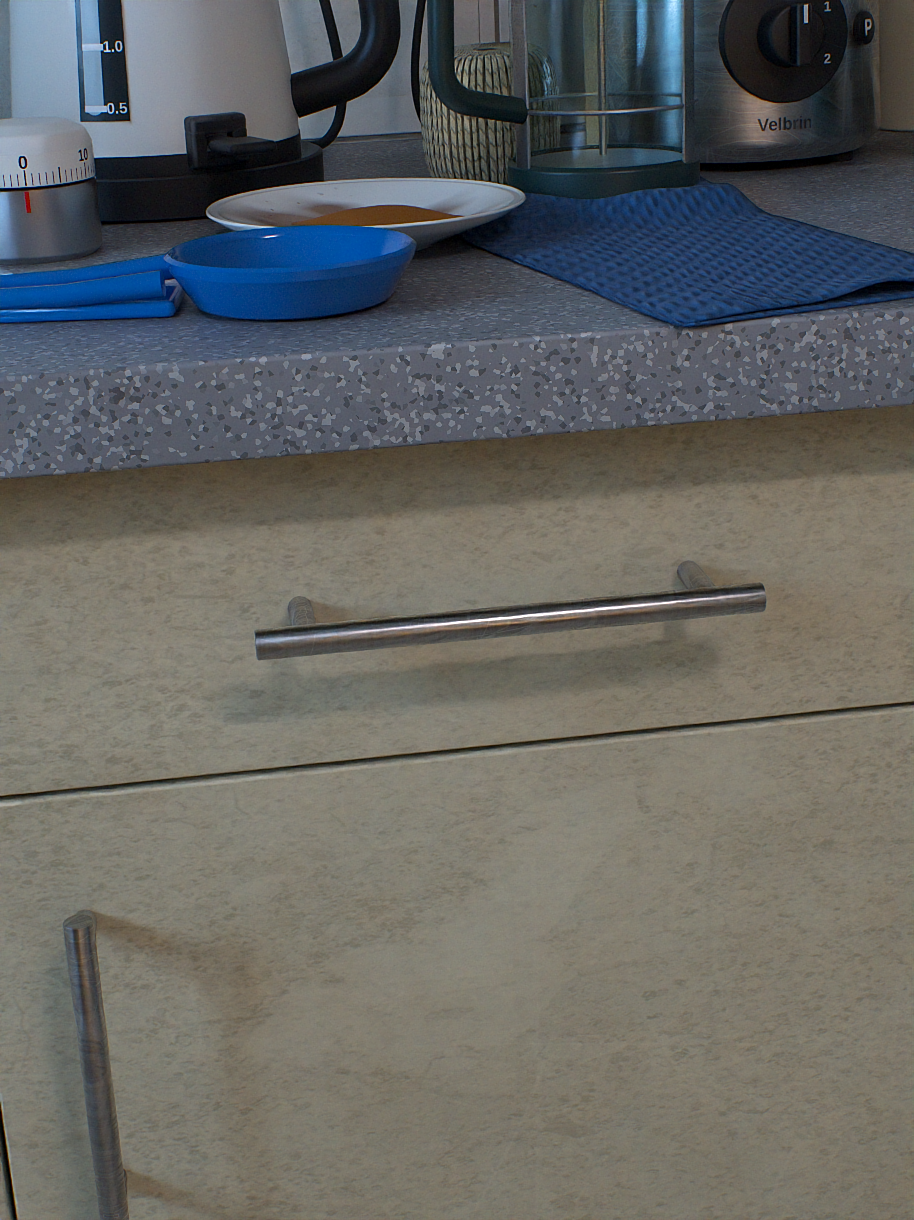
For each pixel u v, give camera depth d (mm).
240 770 796
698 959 861
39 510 745
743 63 1051
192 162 999
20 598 756
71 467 701
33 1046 823
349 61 1052
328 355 702
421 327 736
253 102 1018
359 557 772
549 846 830
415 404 714
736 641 811
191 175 996
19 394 689
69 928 760
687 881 847
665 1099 884
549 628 749
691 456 780
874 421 788
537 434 725
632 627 802
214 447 707
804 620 813
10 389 688
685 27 936
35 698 771
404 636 739
